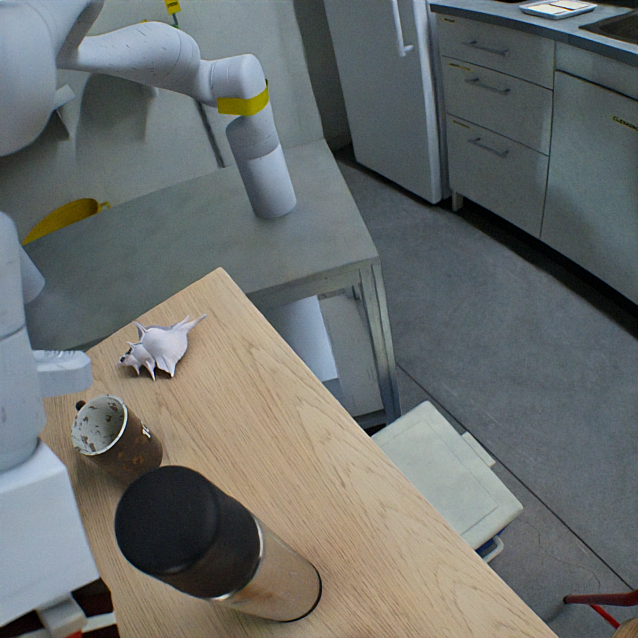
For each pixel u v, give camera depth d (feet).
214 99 2.421
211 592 0.808
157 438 1.854
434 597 1.289
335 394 4.048
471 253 5.671
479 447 3.153
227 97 2.398
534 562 3.223
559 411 4.071
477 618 1.206
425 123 5.333
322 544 1.487
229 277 2.489
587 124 3.542
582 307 4.787
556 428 3.968
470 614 1.221
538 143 4.220
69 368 0.789
